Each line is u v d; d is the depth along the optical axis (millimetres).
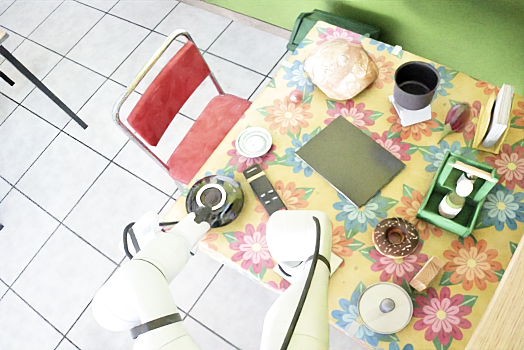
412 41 1760
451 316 921
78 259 1940
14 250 2014
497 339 473
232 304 1747
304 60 1274
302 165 1133
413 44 1773
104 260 1918
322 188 1097
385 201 1056
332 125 1156
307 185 1107
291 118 1197
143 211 1989
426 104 1050
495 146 1059
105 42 2497
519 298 487
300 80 1246
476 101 1128
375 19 1770
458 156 1009
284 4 2024
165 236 704
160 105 1335
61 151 2213
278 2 2035
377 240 983
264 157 1160
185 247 712
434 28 1625
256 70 2221
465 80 1160
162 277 565
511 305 486
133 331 512
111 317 533
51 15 2698
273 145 1171
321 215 729
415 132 1120
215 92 2204
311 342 546
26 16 2743
